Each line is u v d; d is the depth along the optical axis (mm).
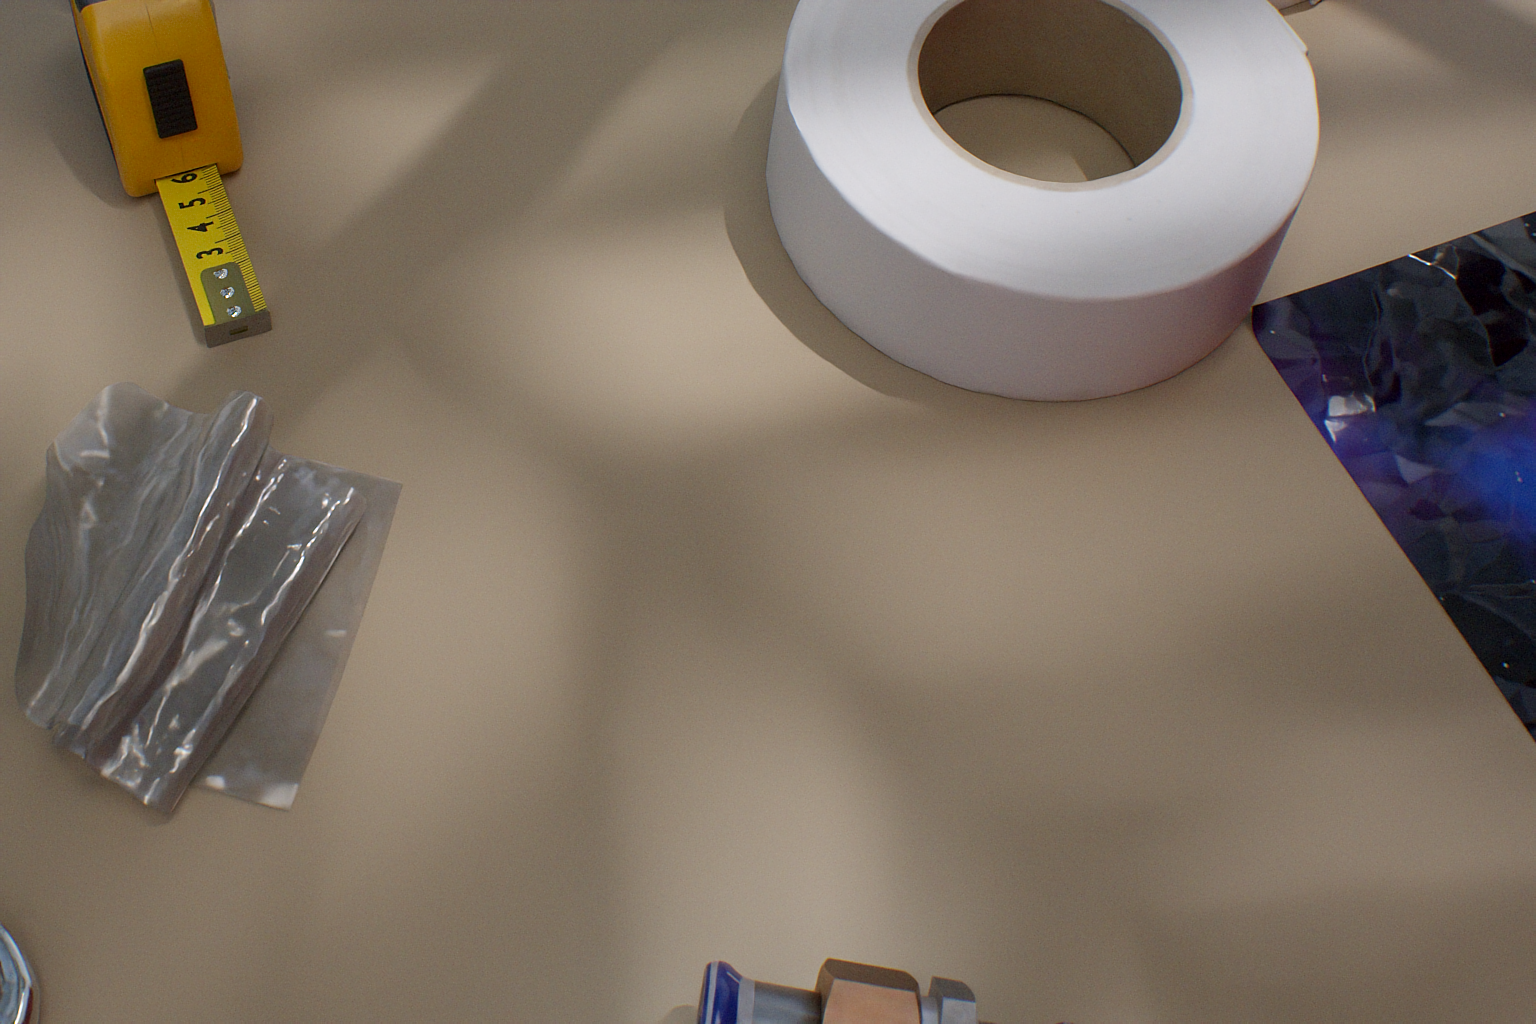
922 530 652
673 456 666
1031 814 601
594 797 603
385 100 746
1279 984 574
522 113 743
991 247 645
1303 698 621
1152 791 605
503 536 650
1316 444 670
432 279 703
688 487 660
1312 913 585
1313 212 721
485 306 697
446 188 725
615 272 705
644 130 739
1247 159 665
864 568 644
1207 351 684
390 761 608
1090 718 617
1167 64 692
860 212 654
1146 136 716
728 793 604
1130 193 657
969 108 746
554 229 715
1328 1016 569
